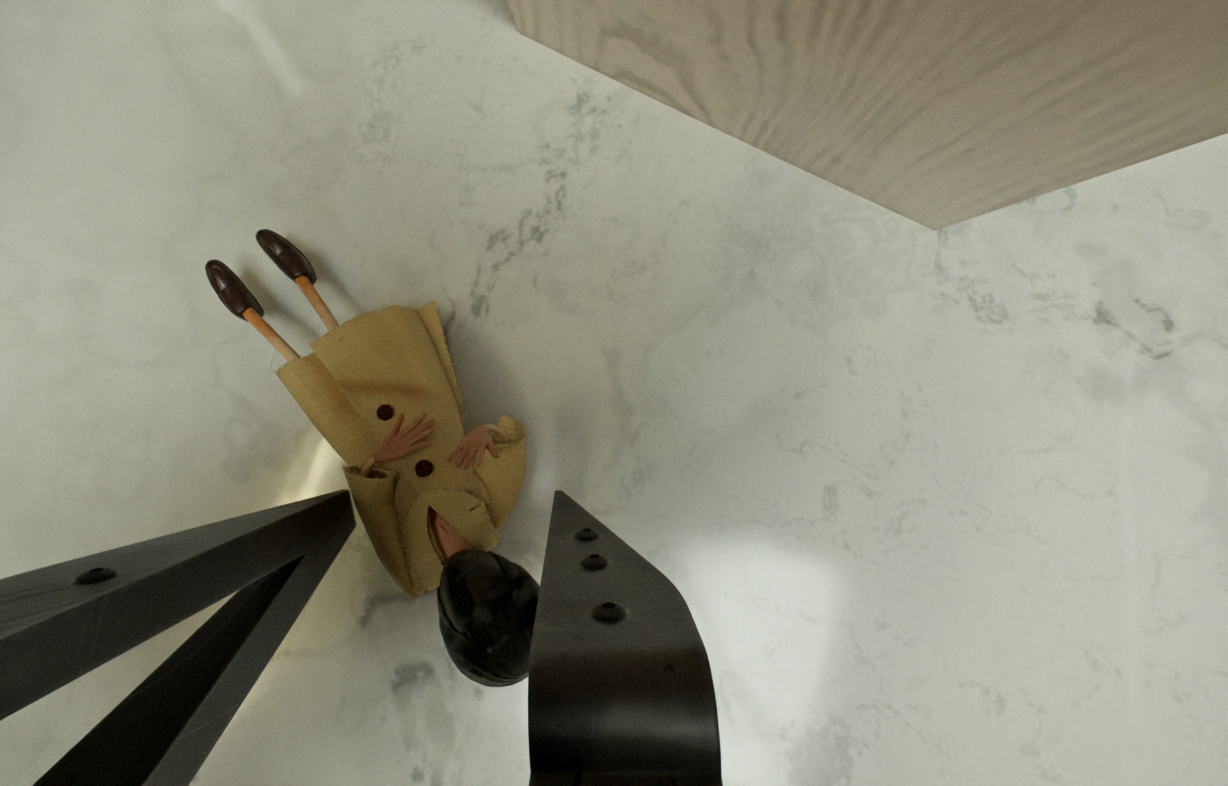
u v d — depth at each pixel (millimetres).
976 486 191
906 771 180
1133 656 187
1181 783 183
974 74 128
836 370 194
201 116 195
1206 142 208
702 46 162
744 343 194
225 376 186
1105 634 187
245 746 174
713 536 186
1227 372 199
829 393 193
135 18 198
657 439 189
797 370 193
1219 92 110
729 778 178
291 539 123
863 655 184
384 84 199
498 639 117
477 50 202
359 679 177
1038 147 141
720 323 194
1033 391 196
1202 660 188
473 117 199
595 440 188
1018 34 115
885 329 196
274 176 194
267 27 200
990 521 190
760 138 194
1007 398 195
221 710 108
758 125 187
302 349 188
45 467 181
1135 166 206
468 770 175
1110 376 197
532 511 185
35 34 196
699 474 188
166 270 189
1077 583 189
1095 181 205
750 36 149
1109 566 190
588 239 196
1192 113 116
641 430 189
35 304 186
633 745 62
